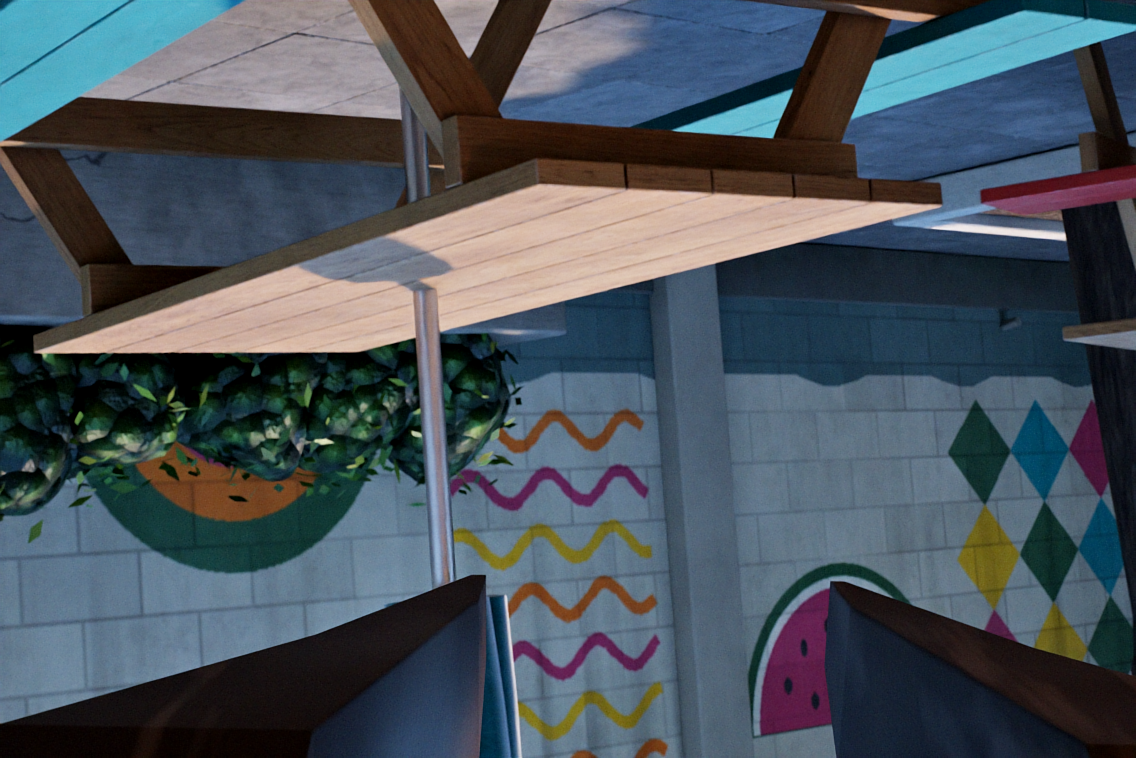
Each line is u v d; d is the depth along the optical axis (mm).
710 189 2717
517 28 4358
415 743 176
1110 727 148
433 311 3431
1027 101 6074
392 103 5486
